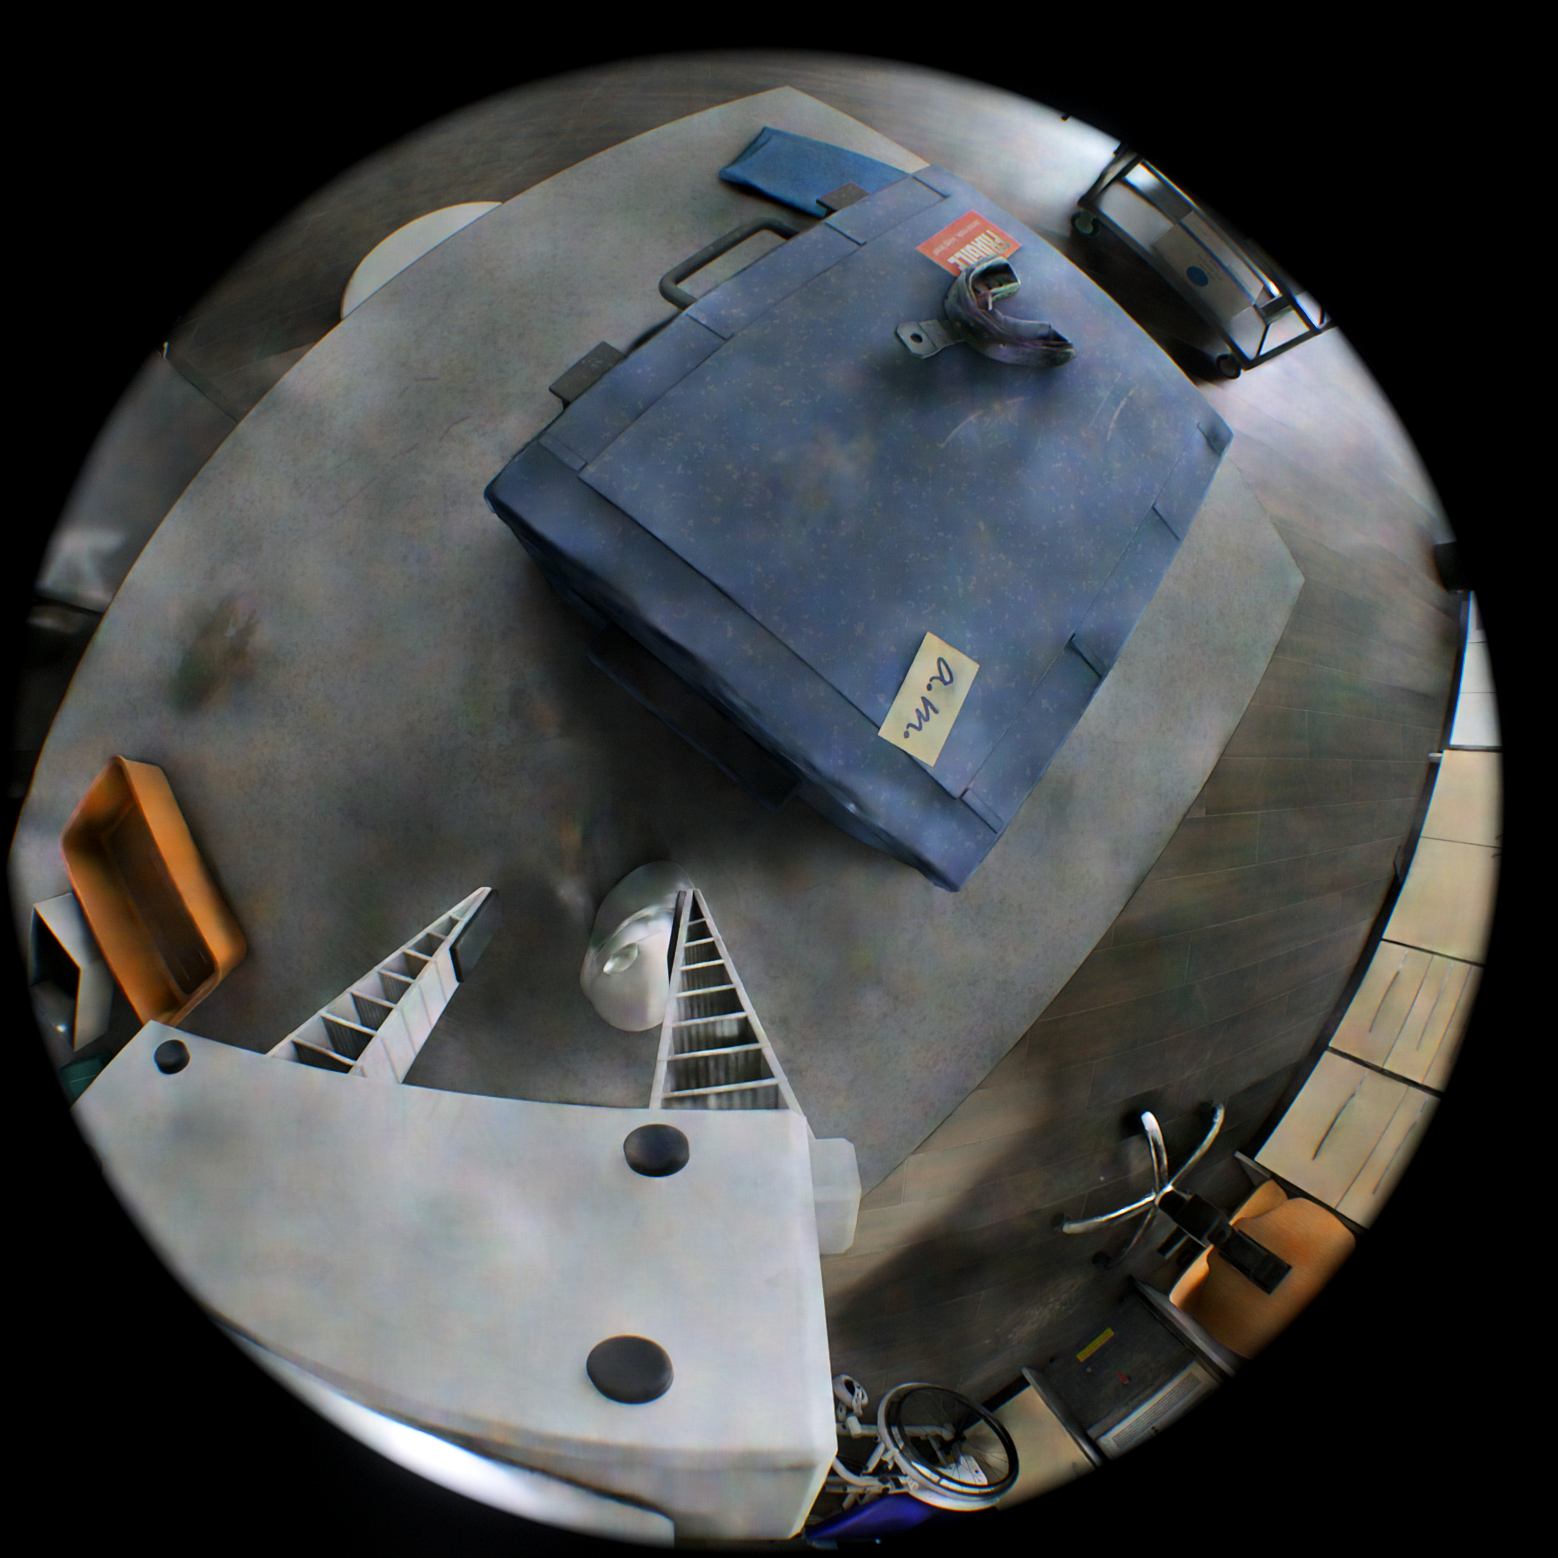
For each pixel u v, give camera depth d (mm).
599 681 423
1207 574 498
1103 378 294
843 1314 1428
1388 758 1691
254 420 360
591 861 429
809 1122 464
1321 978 1664
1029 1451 1197
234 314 997
